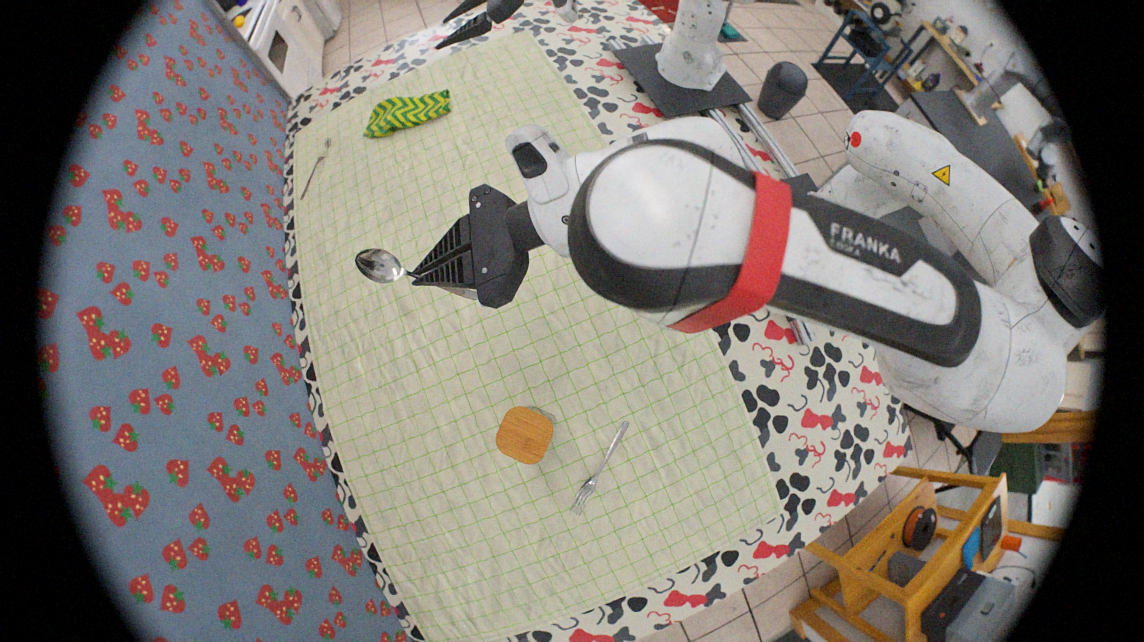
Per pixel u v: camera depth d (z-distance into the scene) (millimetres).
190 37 321
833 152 1628
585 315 666
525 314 667
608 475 606
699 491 597
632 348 653
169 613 135
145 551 150
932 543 885
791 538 569
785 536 571
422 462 610
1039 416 95
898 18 1023
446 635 531
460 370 646
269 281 614
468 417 628
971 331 107
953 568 515
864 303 127
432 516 589
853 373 637
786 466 602
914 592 526
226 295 464
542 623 542
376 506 590
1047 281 100
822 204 137
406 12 1944
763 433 617
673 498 595
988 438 894
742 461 606
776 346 652
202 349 375
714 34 591
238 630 213
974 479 694
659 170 151
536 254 691
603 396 636
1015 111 923
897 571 816
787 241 137
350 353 653
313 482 535
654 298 164
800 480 595
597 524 587
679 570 564
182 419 295
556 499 598
